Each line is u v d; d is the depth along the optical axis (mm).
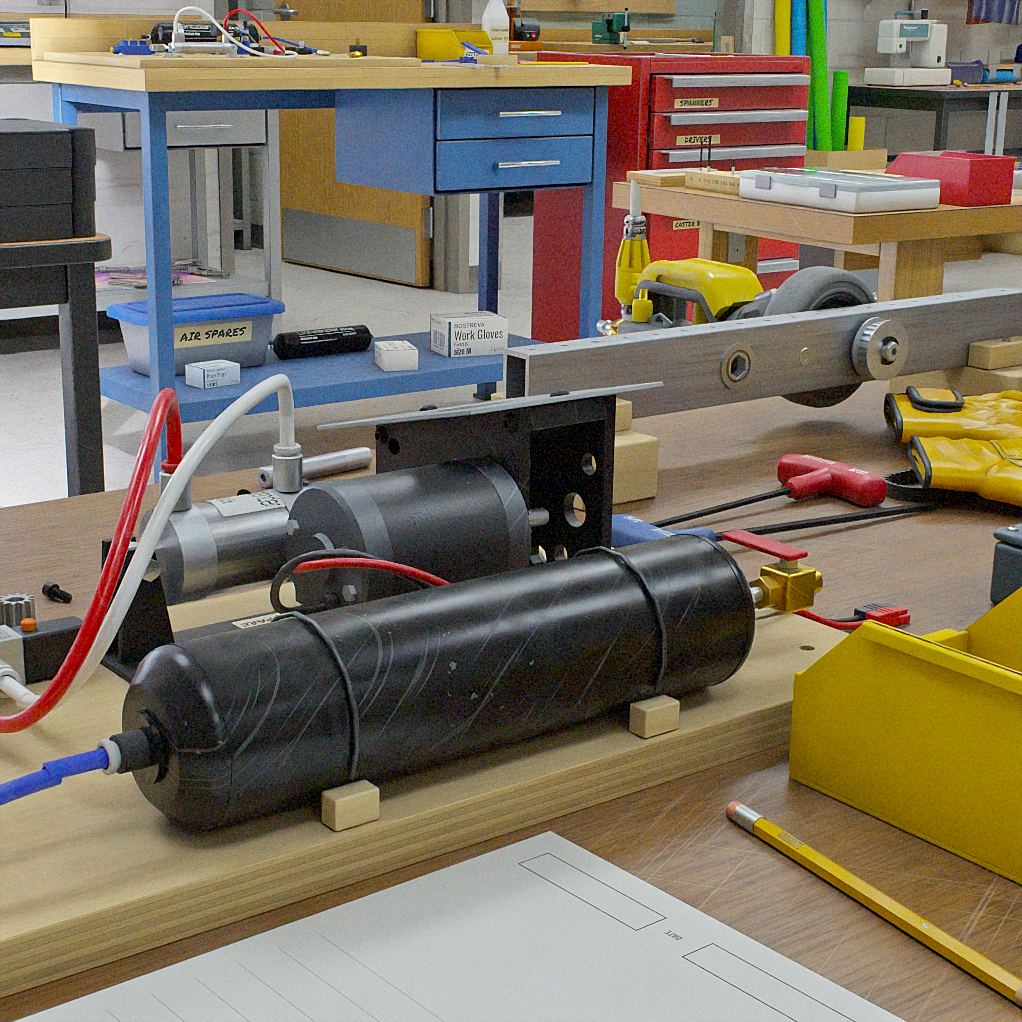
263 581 783
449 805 635
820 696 687
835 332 1250
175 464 755
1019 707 613
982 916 602
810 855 631
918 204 2831
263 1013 535
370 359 4394
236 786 585
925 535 1042
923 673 644
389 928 586
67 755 671
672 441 1260
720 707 728
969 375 1345
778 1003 546
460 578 757
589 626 671
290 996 545
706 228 3256
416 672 625
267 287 5606
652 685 697
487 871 626
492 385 4920
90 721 703
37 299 2277
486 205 4779
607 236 4631
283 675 598
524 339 4696
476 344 4454
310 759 600
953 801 642
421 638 632
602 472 808
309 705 598
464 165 4168
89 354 2330
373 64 3965
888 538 1035
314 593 758
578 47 9255
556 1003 543
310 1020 532
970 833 638
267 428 4541
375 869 621
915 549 1015
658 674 694
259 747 587
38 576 940
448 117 4111
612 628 677
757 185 2927
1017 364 1349
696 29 10487
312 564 697
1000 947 583
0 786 566
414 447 838
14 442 4351
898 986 558
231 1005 539
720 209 2982
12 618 861
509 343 4636
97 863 587
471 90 4133
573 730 702
